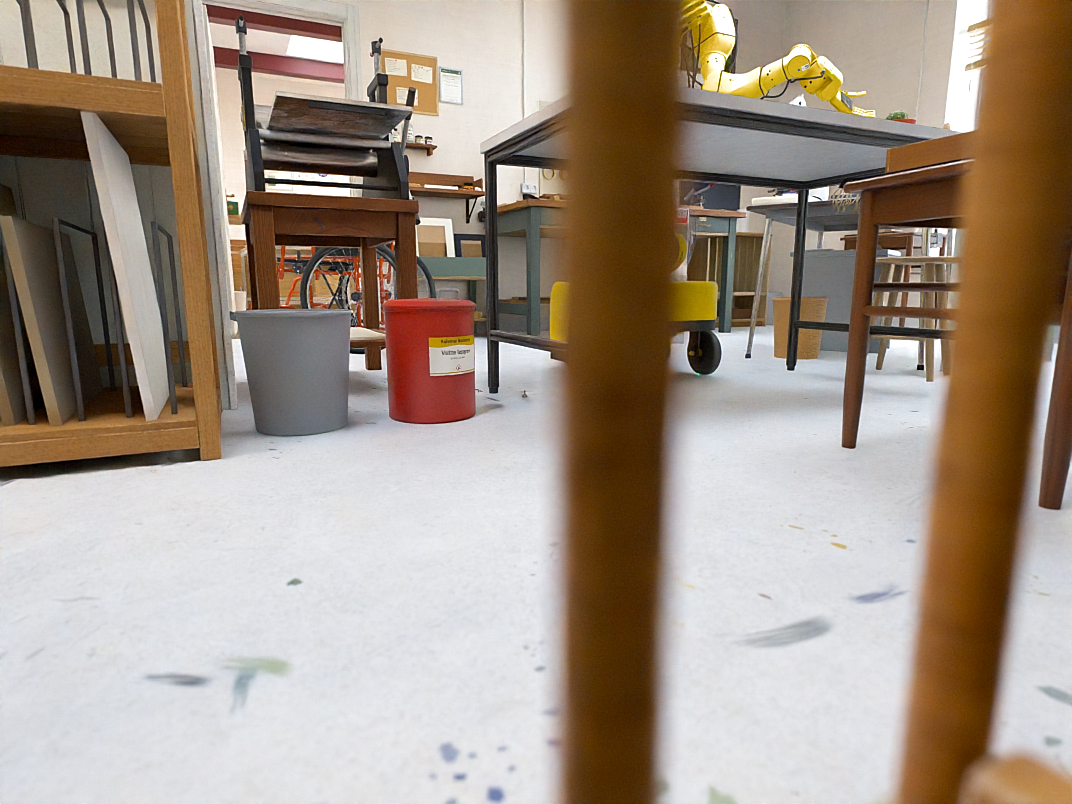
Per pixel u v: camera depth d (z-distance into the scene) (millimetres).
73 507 1074
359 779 483
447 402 1719
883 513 1045
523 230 4411
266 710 561
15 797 466
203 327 1313
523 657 641
